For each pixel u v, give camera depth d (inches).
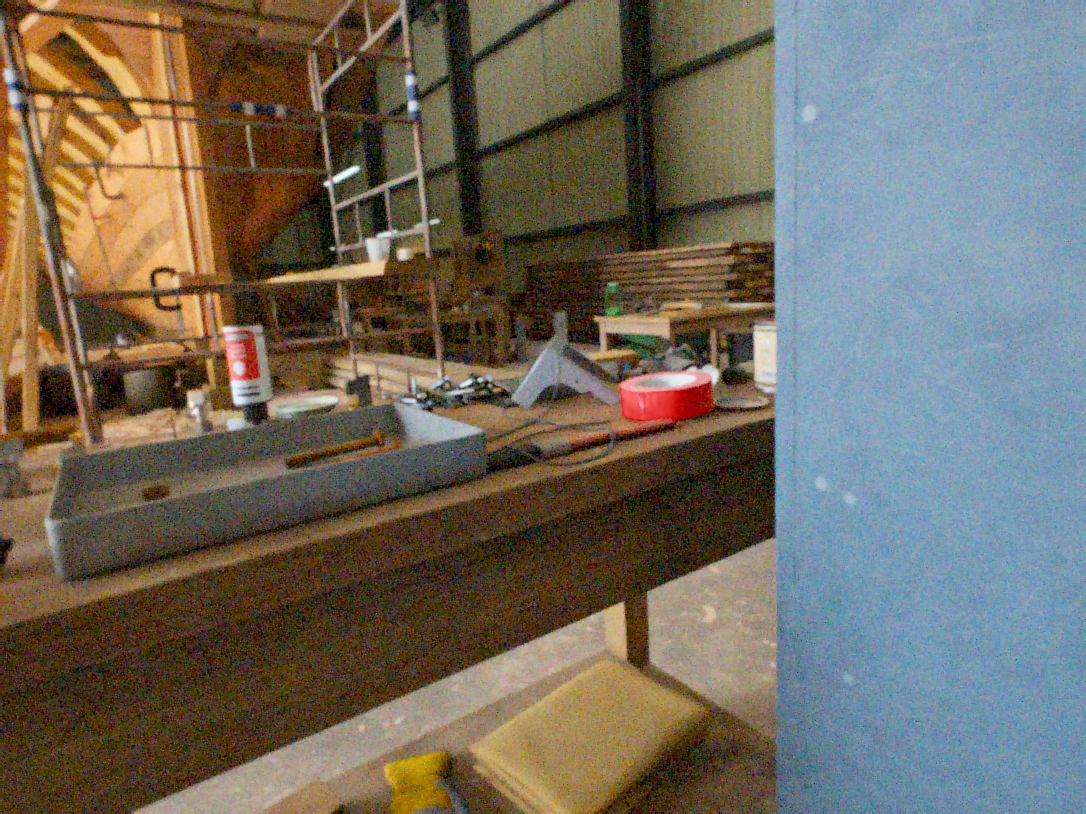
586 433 30.57
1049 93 13.29
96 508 23.73
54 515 18.68
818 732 20.78
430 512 21.77
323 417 30.19
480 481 24.31
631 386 33.42
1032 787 15.76
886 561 17.91
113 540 18.12
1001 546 15.44
